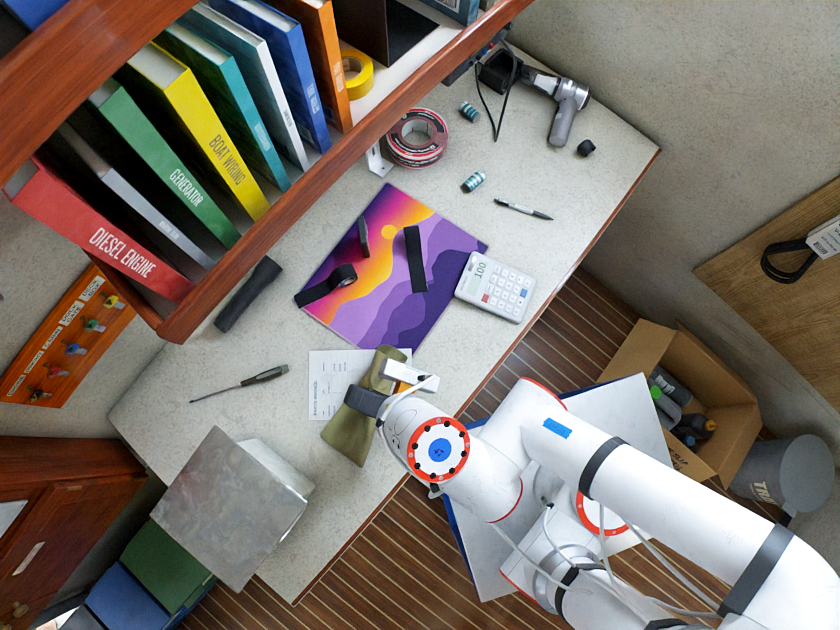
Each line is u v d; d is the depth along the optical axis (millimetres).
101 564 1384
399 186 1014
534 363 1712
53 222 296
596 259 1693
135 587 1156
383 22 516
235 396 905
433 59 557
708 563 396
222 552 659
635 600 489
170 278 469
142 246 406
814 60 625
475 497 574
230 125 460
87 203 326
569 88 1016
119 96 277
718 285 1274
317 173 519
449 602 1509
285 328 938
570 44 1007
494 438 596
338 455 882
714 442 1458
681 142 1006
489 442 596
